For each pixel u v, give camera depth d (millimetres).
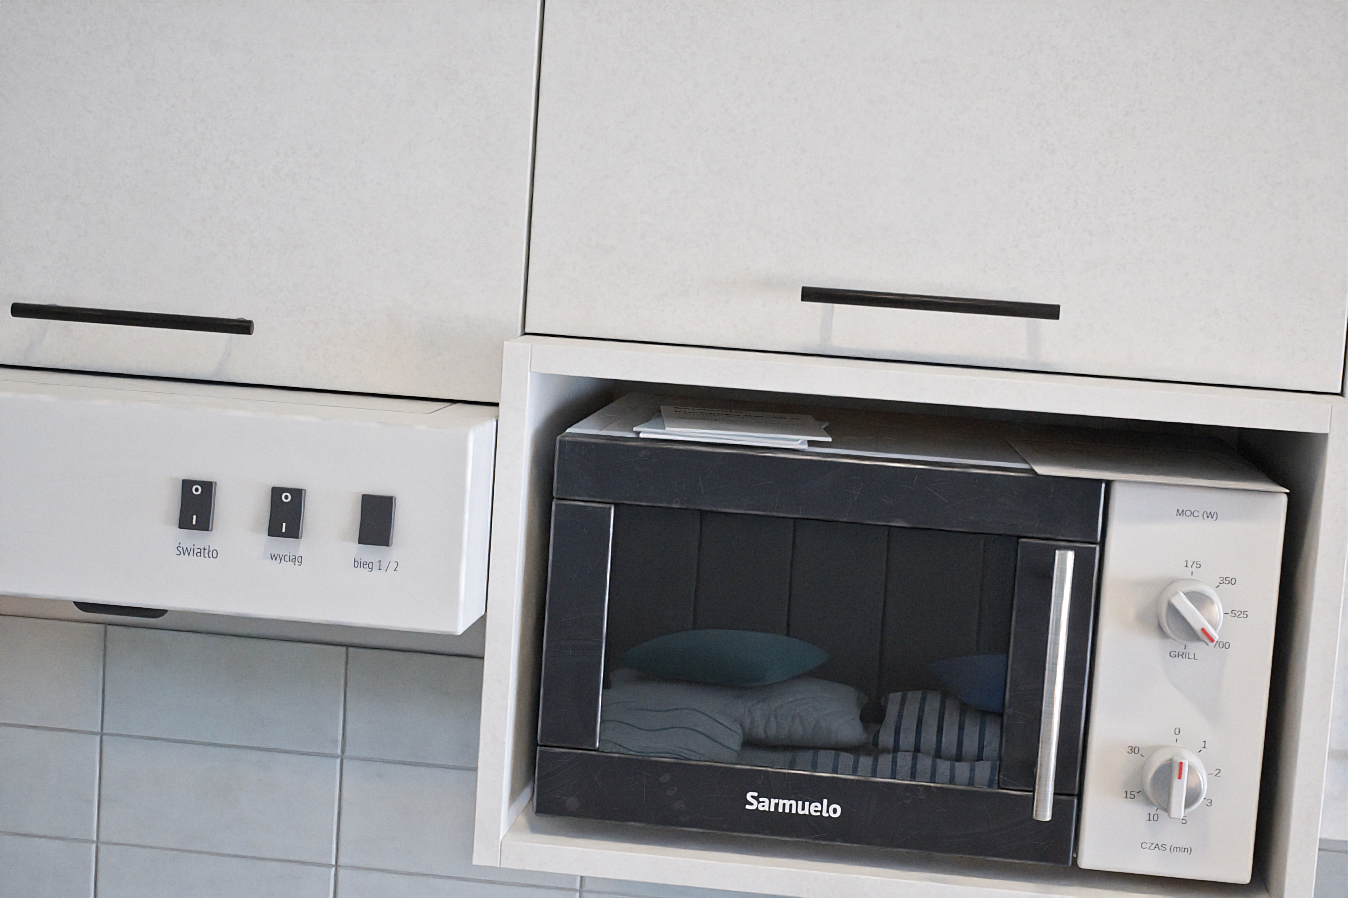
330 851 1897
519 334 1510
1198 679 1424
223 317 1531
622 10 1481
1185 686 1425
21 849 1928
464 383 1517
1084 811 1441
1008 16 1454
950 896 1442
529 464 1466
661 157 1487
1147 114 1450
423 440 1379
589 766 1473
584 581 1461
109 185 1530
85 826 1919
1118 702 1431
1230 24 1439
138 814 1913
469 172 1502
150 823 1913
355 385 1525
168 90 1520
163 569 1405
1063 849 1444
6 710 1917
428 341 1516
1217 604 1396
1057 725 1395
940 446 1527
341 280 1519
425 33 1497
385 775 1886
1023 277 1469
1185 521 1415
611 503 1457
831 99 1471
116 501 1404
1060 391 1404
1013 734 1440
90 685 1907
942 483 1429
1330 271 1447
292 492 1386
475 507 1401
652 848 1477
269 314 1527
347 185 1512
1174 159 1451
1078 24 1449
